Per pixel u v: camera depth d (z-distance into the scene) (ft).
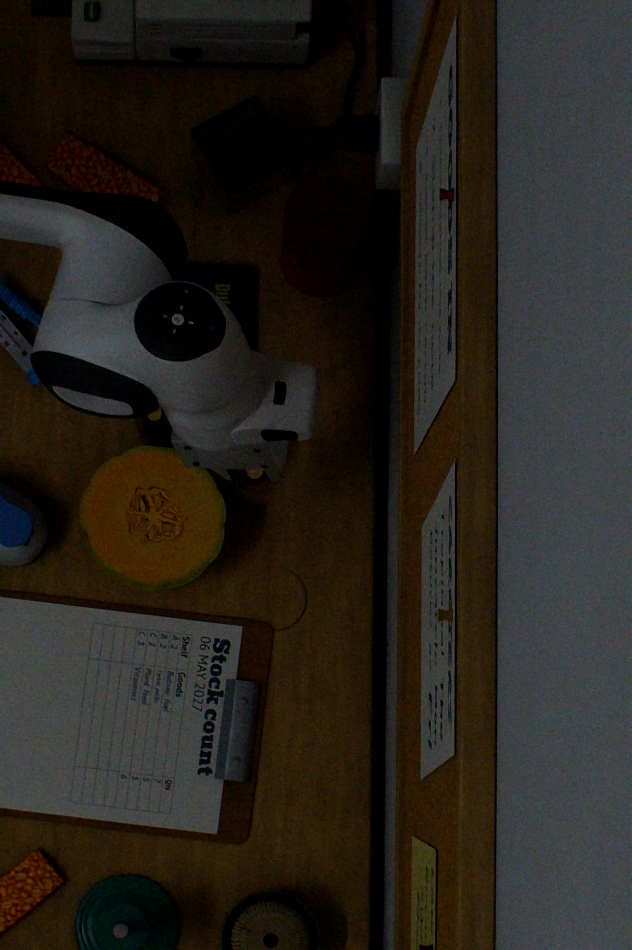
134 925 7.387
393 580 7.738
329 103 8.219
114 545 7.711
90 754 7.837
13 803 7.801
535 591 4.184
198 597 7.944
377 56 8.256
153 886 7.766
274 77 8.224
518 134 4.545
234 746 7.834
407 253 6.599
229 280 8.047
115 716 7.859
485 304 4.851
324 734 7.895
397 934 6.321
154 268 6.533
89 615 7.905
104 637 7.896
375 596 8.651
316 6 8.269
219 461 7.001
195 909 7.791
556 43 4.019
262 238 8.136
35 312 8.004
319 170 8.181
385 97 7.099
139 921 7.389
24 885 7.730
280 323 8.095
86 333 6.394
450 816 5.077
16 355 7.963
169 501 7.748
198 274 8.045
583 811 3.569
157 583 7.699
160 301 6.294
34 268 8.085
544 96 4.168
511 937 4.413
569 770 3.725
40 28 8.213
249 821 7.832
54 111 8.171
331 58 8.243
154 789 7.829
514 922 4.374
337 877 7.827
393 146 7.078
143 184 8.098
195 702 7.878
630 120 3.255
